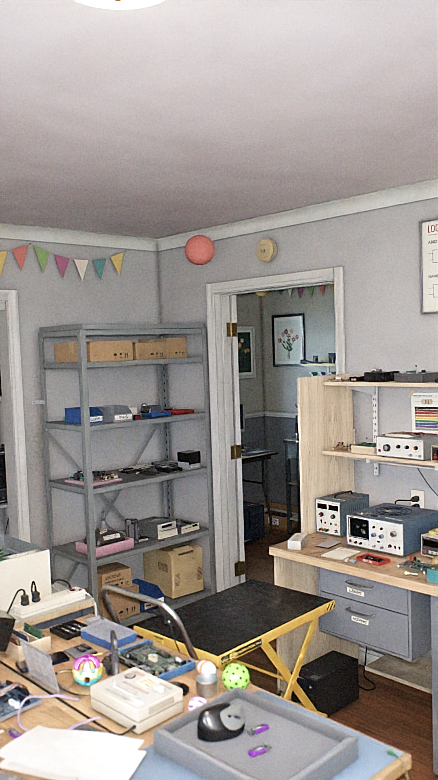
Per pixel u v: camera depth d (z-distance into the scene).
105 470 4.589
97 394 4.533
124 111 2.210
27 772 1.545
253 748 1.616
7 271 4.095
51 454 4.318
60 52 1.760
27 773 1.534
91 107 2.163
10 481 4.214
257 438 7.217
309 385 3.483
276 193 3.476
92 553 3.967
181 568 4.499
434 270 3.354
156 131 2.423
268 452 6.514
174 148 2.636
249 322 7.099
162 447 4.868
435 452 3.080
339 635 3.104
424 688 3.209
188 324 4.422
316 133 2.509
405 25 1.675
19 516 4.176
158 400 4.871
